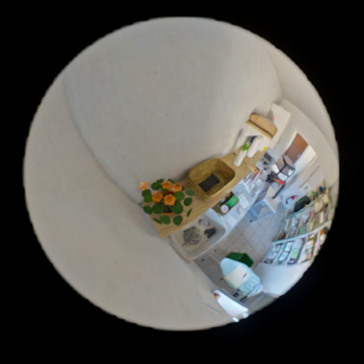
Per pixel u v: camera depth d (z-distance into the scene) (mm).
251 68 159
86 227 71
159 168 405
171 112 247
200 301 100
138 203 506
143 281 85
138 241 219
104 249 78
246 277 420
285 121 534
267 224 1514
